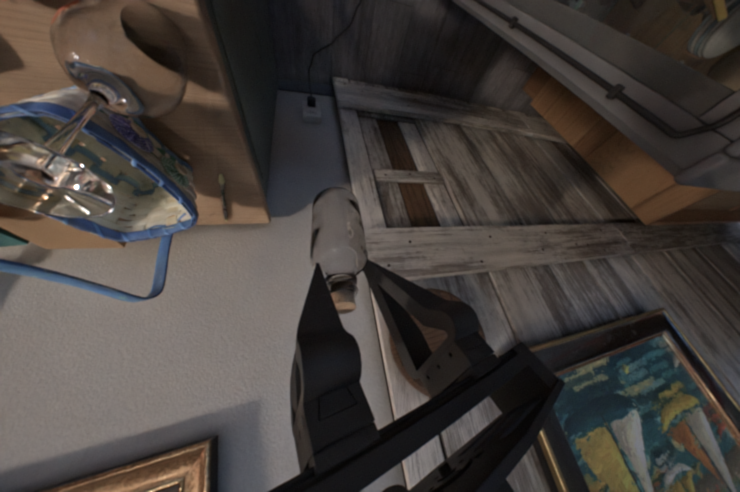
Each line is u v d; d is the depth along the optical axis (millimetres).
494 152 921
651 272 743
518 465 359
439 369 103
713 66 374
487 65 1022
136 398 326
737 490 394
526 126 1105
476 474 55
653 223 725
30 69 208
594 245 700
